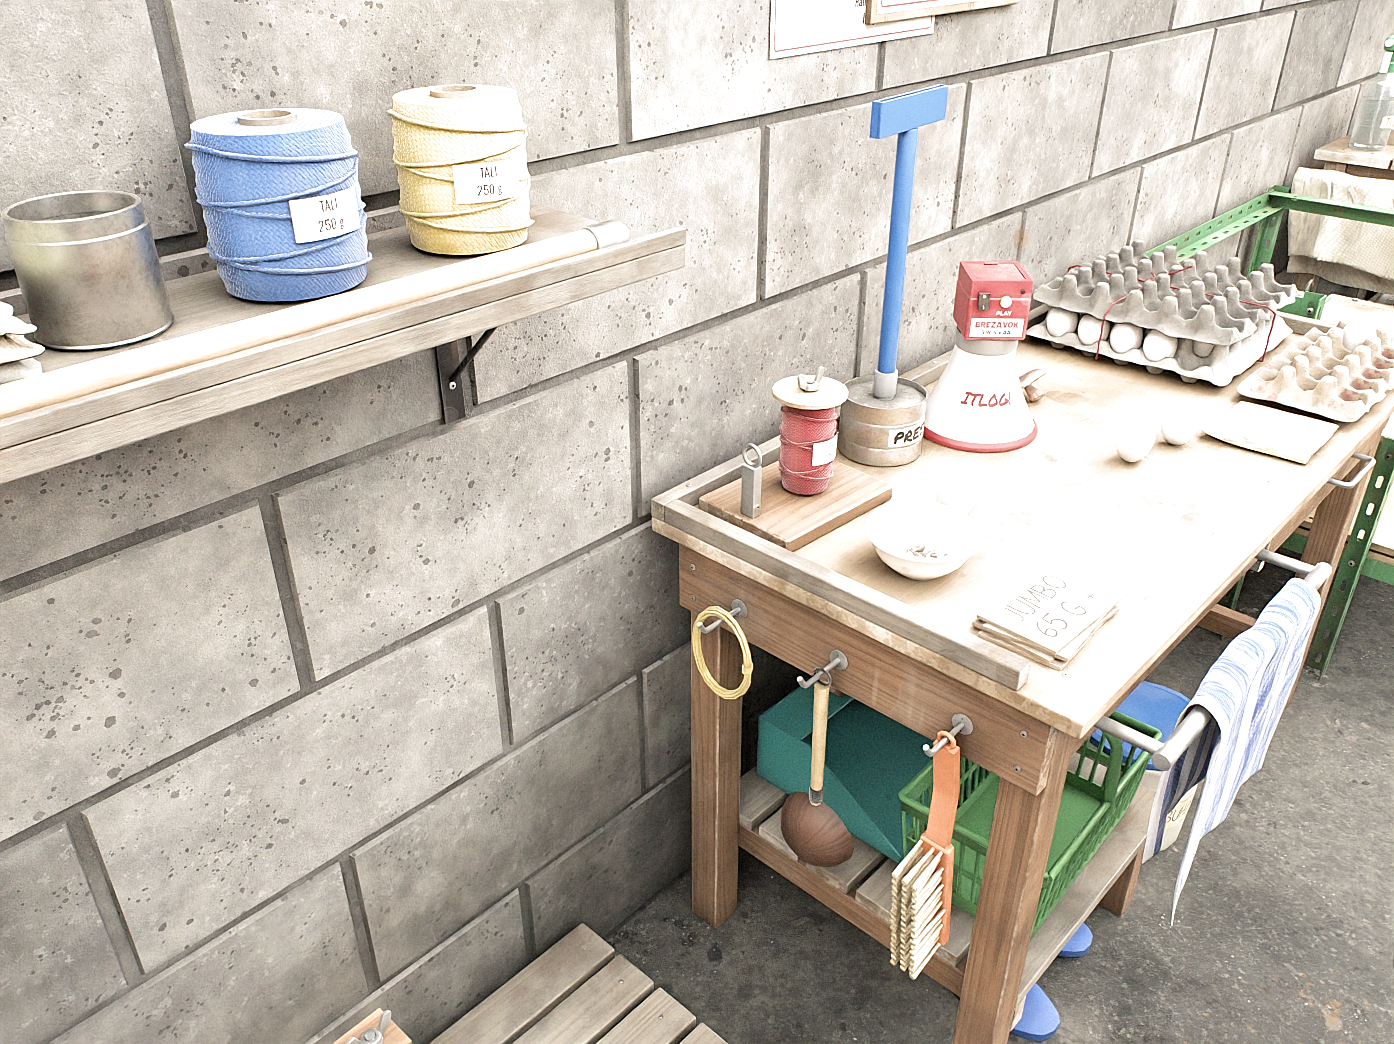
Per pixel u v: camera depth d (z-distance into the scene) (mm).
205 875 960
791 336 1316
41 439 547
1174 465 1306
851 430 1301
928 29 1301
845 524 1188
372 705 1033
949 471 1176
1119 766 1236
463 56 871
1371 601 2160
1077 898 1308
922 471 1294
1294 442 1318
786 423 1170
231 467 846
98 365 570
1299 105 2383
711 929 1488
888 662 1052
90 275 626
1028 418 1358
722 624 1206
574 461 1118
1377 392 1436
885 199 1360
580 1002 1289
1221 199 2216
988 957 1133
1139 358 1536
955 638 972
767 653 1529
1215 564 1118
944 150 1419
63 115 684
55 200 662
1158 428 1394
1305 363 1450
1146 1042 1343
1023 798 1021
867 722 1578
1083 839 1214
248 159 663
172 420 592
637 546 1239
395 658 1033
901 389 1328
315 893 1061
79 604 796
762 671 1536
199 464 826
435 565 1031
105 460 774
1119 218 1887
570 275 762
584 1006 1284
